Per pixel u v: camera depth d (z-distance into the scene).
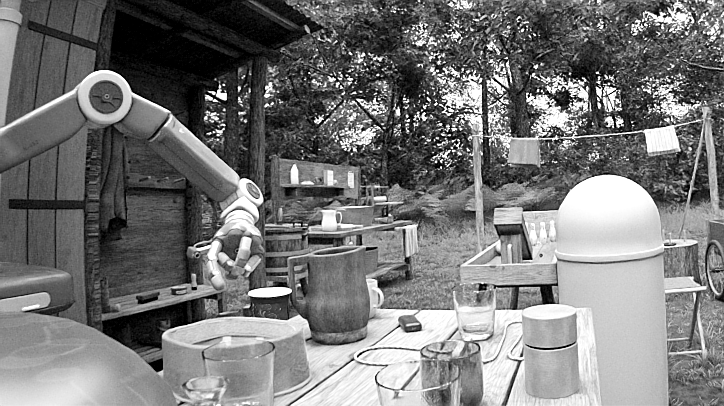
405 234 5.204
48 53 1.429
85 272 1.550
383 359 0.731
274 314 0.749
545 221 3.859
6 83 0.647
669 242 3.994
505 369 0.677
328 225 3.919
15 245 1.231
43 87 1.406
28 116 0.563
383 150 15.486
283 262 3.180
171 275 2.693
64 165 1.482
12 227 1.230
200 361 0.523
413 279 5.395
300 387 0.594
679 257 3.866
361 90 14.291
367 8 14.892
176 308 2.681
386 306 4.043
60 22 1.482
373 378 0.645
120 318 2.233
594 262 1.737
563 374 0.567
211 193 0.860
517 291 3.586
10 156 0.529
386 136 15.627
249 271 0.770
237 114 13.625
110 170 2.161
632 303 1.694
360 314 0.832
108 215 2.097
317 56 23.320
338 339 0.802
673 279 2.633
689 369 2.215
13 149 0.536
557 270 1.944
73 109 0.627
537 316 0.587
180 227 2.832
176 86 2.909
